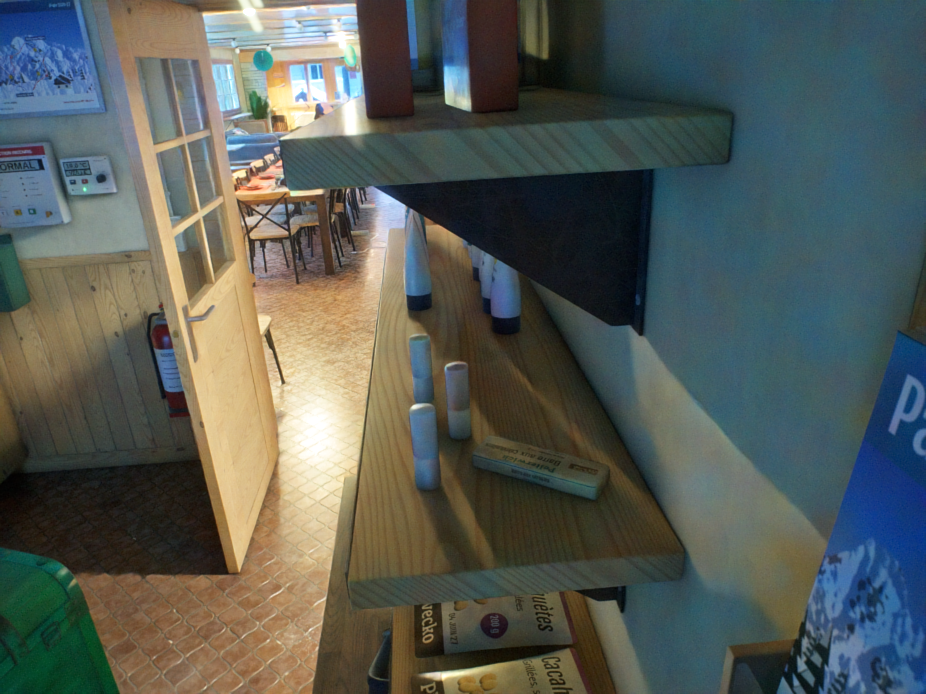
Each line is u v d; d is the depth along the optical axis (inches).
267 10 296.80
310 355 175.50
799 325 10.83
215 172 104.35
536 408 23.86
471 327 31.58
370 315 201.71
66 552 105.82
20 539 109.52
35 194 105.37
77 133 104.92
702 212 14.24
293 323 198.85
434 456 19.19
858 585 7.41
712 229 13.81
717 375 14.11
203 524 110.88
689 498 16.20
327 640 43.52
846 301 9.56
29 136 104.59
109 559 103.76
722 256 13.45
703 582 15.68
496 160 12.43
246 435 108.95
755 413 12.55
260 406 118.78
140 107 75.27
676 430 16.75
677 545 16.79
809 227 10.34
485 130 12.20
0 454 118.79
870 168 8.82
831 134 9.60
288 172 12.26
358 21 15.03
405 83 15.61
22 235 110.65
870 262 8.97
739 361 13.05
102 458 128.26
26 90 101.40
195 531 109.25
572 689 24.12
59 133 104.73
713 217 13.72
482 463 20.21
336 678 40.72
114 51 70.31
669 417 17.18
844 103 9.25
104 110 103.35
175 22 88.75
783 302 11.27
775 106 11.04
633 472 19.86
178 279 83.37
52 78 101.00
